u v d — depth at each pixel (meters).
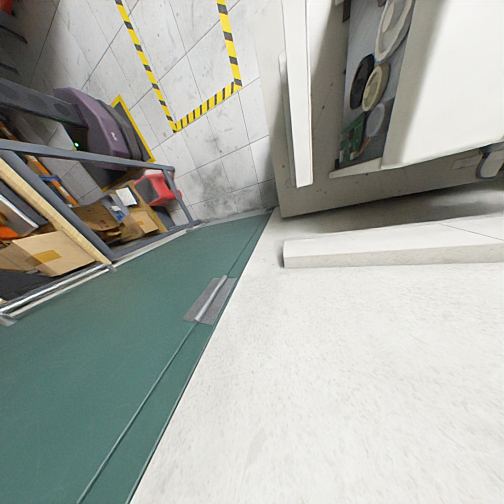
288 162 0.411
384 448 0.069
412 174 0.349
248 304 0.186
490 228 0.161
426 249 0.158
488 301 0.116
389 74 0.179
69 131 0.933
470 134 0.125
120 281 0.412
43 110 0.711
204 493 0.071
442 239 0.165
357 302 0.147
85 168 1.407
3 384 0.170
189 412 0.101
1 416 0.134
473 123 0.121
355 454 0.070
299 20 0.142
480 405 0.073
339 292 0.165
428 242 0.167
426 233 0.185
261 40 0.295
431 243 0.164
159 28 0.698
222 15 0.619
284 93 0.329
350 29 0.252
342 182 0.401
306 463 0.071
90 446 0.098
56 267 0.523
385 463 0.066
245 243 0.427
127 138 0.984
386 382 0.089
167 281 0.321
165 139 1.012
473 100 0.115
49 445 0.104
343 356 0.108
